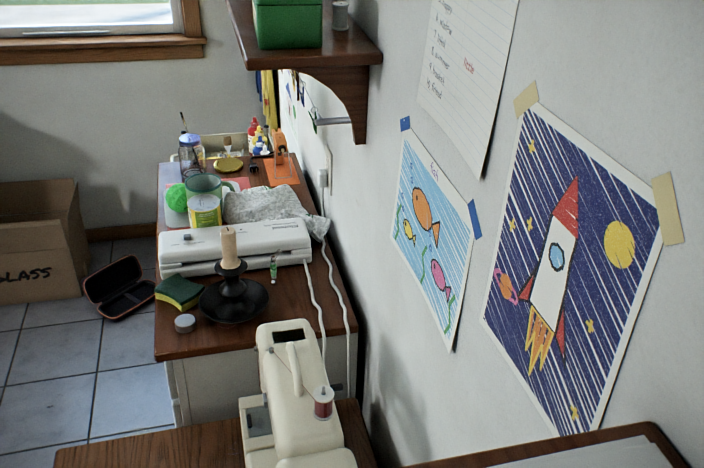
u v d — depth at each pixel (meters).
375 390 1.336
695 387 0.423
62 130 2.769
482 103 0.682
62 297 2.730
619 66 0.461
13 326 2.589
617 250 0.484
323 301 1.382
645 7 0.430
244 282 1.398
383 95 1.047
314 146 1.747
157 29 2.679
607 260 0.497
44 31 2.585
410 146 0.936
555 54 0.540
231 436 1.275
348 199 1.394
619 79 0.463
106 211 3.025
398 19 0.932
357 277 1.390
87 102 2.730
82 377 2.372
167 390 2.330
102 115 2.774
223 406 1.367
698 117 0.395
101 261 2.965
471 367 0.798
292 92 1.531
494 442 0.754
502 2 0.618
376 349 1.288
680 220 0.419
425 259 0.924
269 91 2.371
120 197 3.003
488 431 0.768
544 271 0.593
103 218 3.041
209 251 1.412
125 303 2.714
